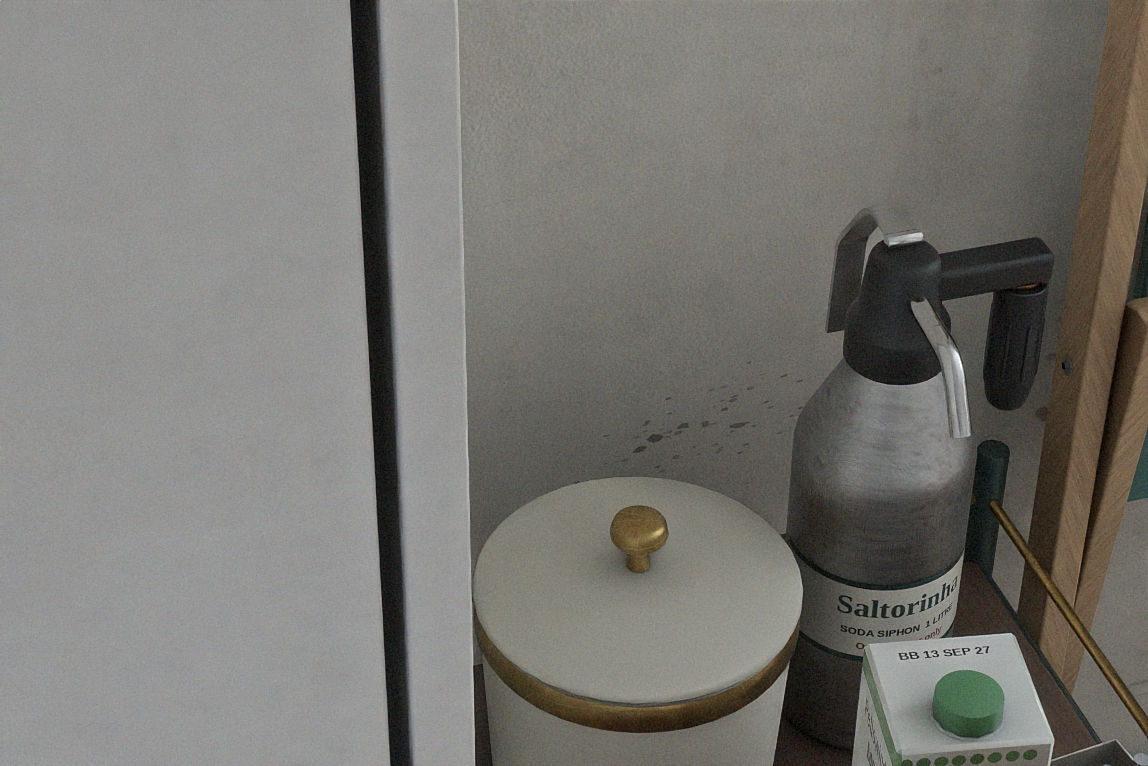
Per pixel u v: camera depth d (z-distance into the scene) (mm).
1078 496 1422
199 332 581
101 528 607
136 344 578
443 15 551
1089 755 1290
